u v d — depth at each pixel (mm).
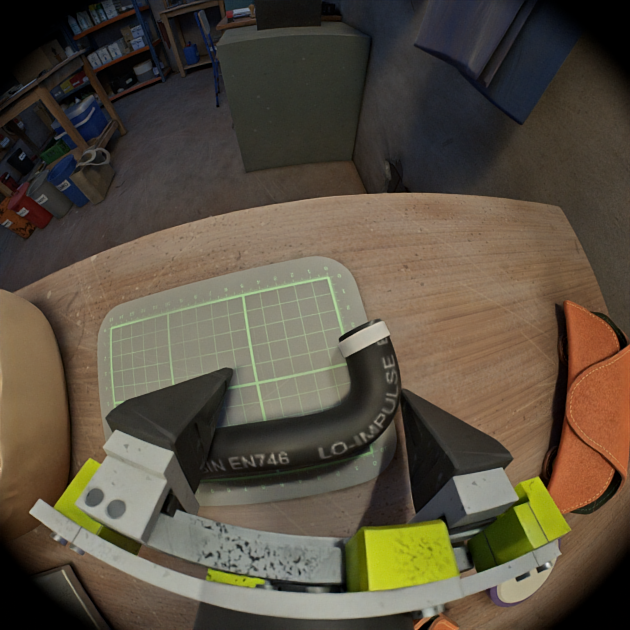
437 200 171
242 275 142
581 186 199
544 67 129
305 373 126
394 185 876
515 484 107
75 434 107
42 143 1607
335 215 161
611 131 121
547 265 160
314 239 155
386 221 161
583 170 185
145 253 150
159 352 126
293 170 1196
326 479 109
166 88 1734
